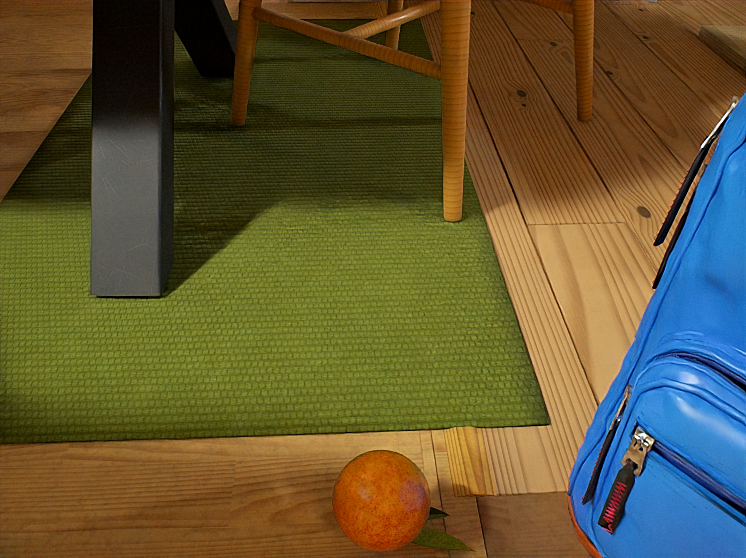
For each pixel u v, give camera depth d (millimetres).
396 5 1220
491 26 1474
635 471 369
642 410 356
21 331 701
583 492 502
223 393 639
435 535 519
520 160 1008
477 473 574
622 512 399
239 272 782
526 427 618
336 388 646
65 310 727
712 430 325
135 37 750
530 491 566
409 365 671
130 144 745
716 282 329
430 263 800
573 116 1128
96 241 740
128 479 569
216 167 970
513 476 577
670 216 376
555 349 698
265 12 933
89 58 1303
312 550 522
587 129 1091
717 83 1249
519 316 737
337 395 639
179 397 634
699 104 1175
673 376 344
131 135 745
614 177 973
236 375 657
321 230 850
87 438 596
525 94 1194
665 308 376
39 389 639
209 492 561
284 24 917
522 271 799
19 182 932
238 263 795
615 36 1438
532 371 666
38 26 1445
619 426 383
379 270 789
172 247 782
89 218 865
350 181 944
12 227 847
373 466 474
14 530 530
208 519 541
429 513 533
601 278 790
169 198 773
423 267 794
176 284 764
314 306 738
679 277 361
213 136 1044
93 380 649
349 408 627
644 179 970
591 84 1073
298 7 1559
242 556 517
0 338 692
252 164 978
